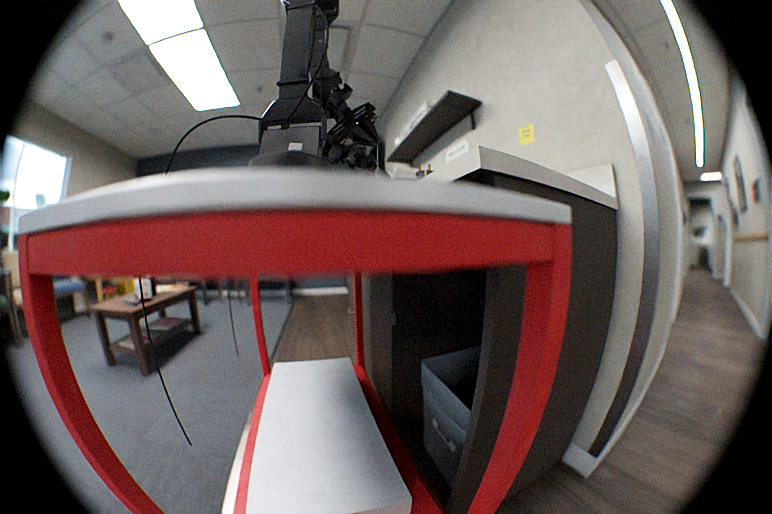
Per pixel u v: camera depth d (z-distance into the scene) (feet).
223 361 3.906
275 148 0.910
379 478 1.010
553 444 1.282
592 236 1.169
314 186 0.290
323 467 1.072
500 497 0.528
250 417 2.455
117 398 1.523
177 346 4.021
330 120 8.677
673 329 2.886
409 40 4.359
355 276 3.103
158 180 0.213
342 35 4.101
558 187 0.982
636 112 0.925
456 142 3.810
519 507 1.038
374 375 3.180
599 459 1.042
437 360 2.281
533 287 0.535
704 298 3.331
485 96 2.872
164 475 0.894
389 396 2.424
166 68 3.199
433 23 3.691
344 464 1.120
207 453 1.542
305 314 7.832
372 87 6.551
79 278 3.725
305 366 2.491
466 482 0.953
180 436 1.601
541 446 1.198
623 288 1.293
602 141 1.365
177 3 1.459
